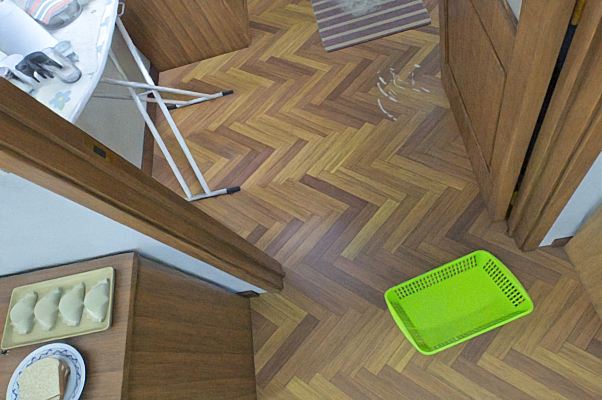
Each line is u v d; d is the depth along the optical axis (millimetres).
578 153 821
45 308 987
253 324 1600
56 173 705
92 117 1836
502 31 886
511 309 1385
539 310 1364
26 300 1017
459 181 1663
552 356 1292
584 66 674
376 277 1562
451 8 1353
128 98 1743
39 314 977
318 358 1475
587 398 1219
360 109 1980
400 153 1801
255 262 1431
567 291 1369
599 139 776
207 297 1337
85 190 758
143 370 961
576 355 1277
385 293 1405
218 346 1314
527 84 813
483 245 1515
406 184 1720
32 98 691
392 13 2237
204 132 2184
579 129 768
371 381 1394
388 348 1430
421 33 2117
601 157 873
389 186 1736
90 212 856
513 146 1031
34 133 674
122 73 1707
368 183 1770
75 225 906
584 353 1274
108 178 817
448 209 1618
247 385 1423
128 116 2109
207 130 2186
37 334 987
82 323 969
